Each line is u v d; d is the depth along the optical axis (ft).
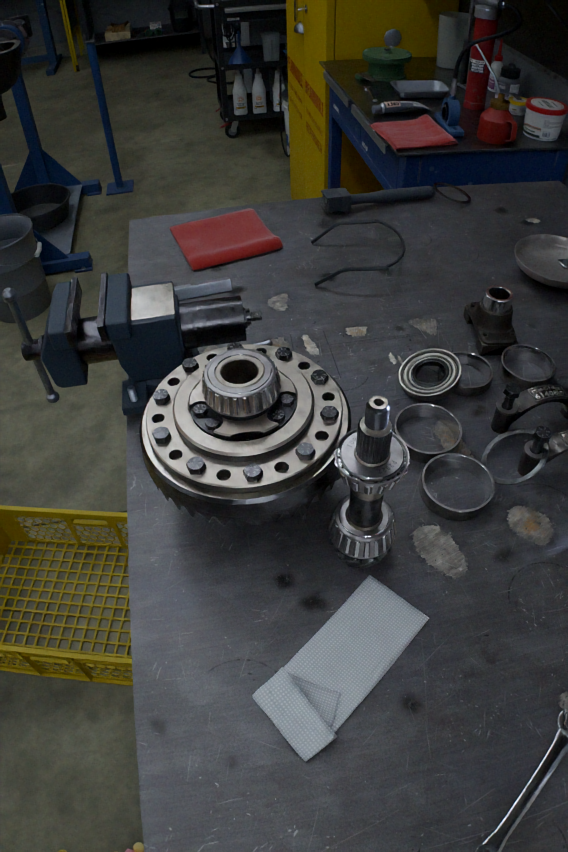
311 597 1.923
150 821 1.475
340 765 1.572
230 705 1.693
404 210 3.621
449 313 2.908
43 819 3.872
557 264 3.127
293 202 3.711
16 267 7.170
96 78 8.818
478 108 4.883
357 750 1.599
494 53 5.380
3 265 6.994
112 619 4.934
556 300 2.979
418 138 4.378
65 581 5.174
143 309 2.314
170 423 1.867
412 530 2.084
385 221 3.528
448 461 2.245
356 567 1.993
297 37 7.172
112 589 5.146
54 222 8.991
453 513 2.069
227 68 10.584
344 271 2.974
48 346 2.259
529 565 1.975
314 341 2.779
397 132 4.457
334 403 1.910
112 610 4.986
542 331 2.809
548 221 3.540
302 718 1.607
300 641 1.823
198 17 15.797
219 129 12.180
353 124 5.503
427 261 3.225
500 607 1.877
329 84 5.673
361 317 2.894
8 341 7.512
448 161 4.430
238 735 1.634
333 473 1.826
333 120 6.288
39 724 4.346
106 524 5.131
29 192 9.454
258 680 1.742
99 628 4.875
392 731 1.631
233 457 1.743
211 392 1.743
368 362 2.674
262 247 3.275
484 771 1.543
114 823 3.874
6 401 6.761
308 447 1.758
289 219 3.561
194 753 1.600
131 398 2.405
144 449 1.849
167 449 1.795
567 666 1.733
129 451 2.354
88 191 10.215
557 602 1.879
